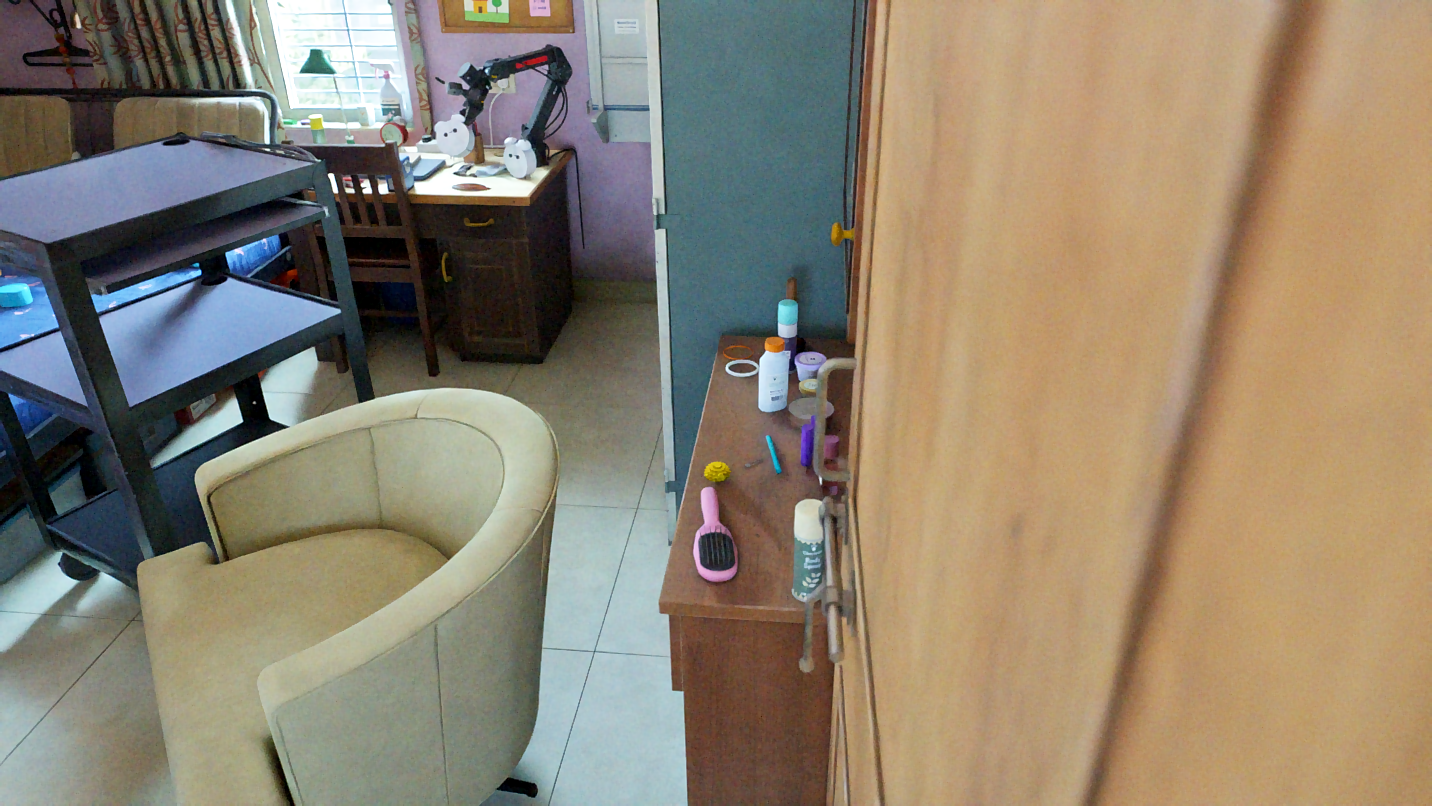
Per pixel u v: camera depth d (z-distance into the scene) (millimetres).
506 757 1829
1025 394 307
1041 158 295
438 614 1540
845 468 1712
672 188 2126
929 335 511
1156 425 187
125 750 2141
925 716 493
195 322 2487
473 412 1979
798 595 1409
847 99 1996
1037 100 301
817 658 1450
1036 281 297
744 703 1511
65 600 2580
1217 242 165
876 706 728
